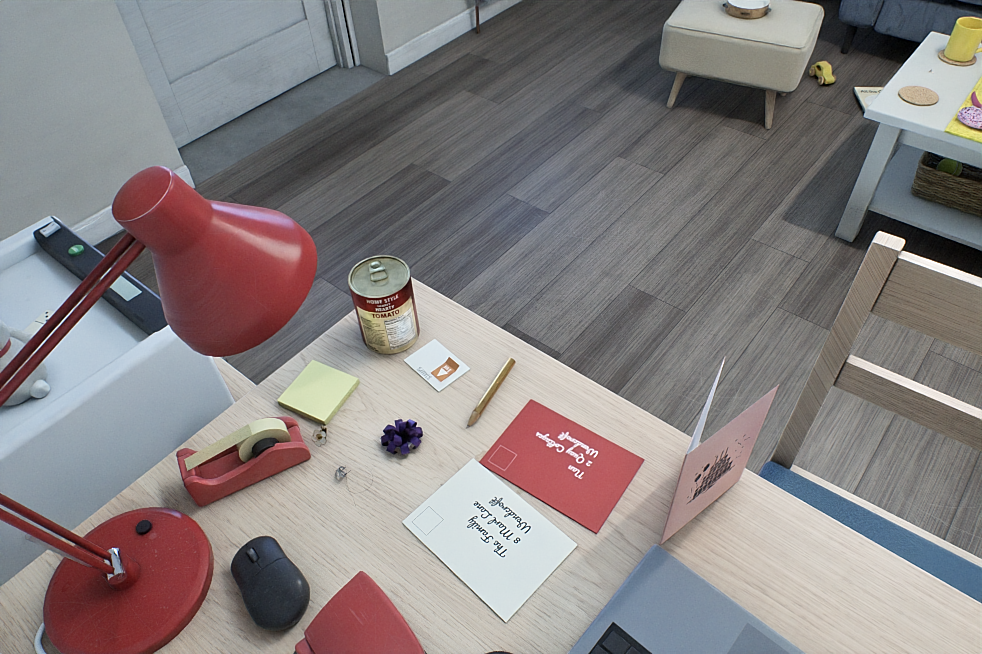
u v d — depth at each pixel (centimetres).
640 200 237.5
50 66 199.3
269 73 285.2
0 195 204.1
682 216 230.9
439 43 316.6
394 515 80.7
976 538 152.9
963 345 88.7
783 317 198.9
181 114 263.3
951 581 100.9
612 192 241.0
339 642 65.8
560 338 196.6
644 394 182.4
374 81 299.6
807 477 116.6
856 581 73.6
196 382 96.9
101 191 227.0
